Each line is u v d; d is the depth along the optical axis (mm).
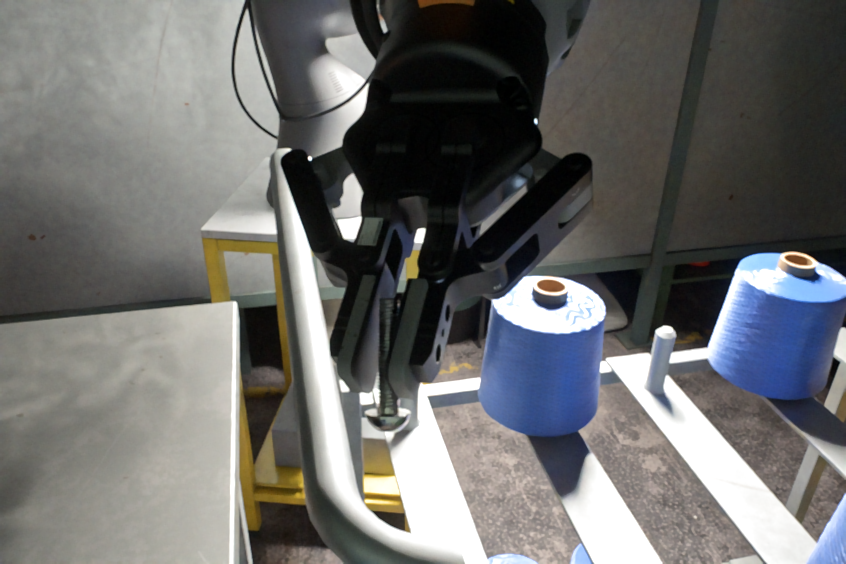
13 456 570
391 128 271
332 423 328
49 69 1417
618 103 1751
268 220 1166
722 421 1851
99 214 1583
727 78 1788
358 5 385
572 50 1656
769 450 1756
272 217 1177
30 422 606
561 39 317
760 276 847
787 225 2074
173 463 566
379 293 244
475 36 268
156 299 1717
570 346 743
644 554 666
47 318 1664
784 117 1886
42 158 1497
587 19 1627
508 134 268
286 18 1042
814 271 839
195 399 638
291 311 419
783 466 1707
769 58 1789
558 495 731
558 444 799
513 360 766
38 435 592
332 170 287
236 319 765
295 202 271
